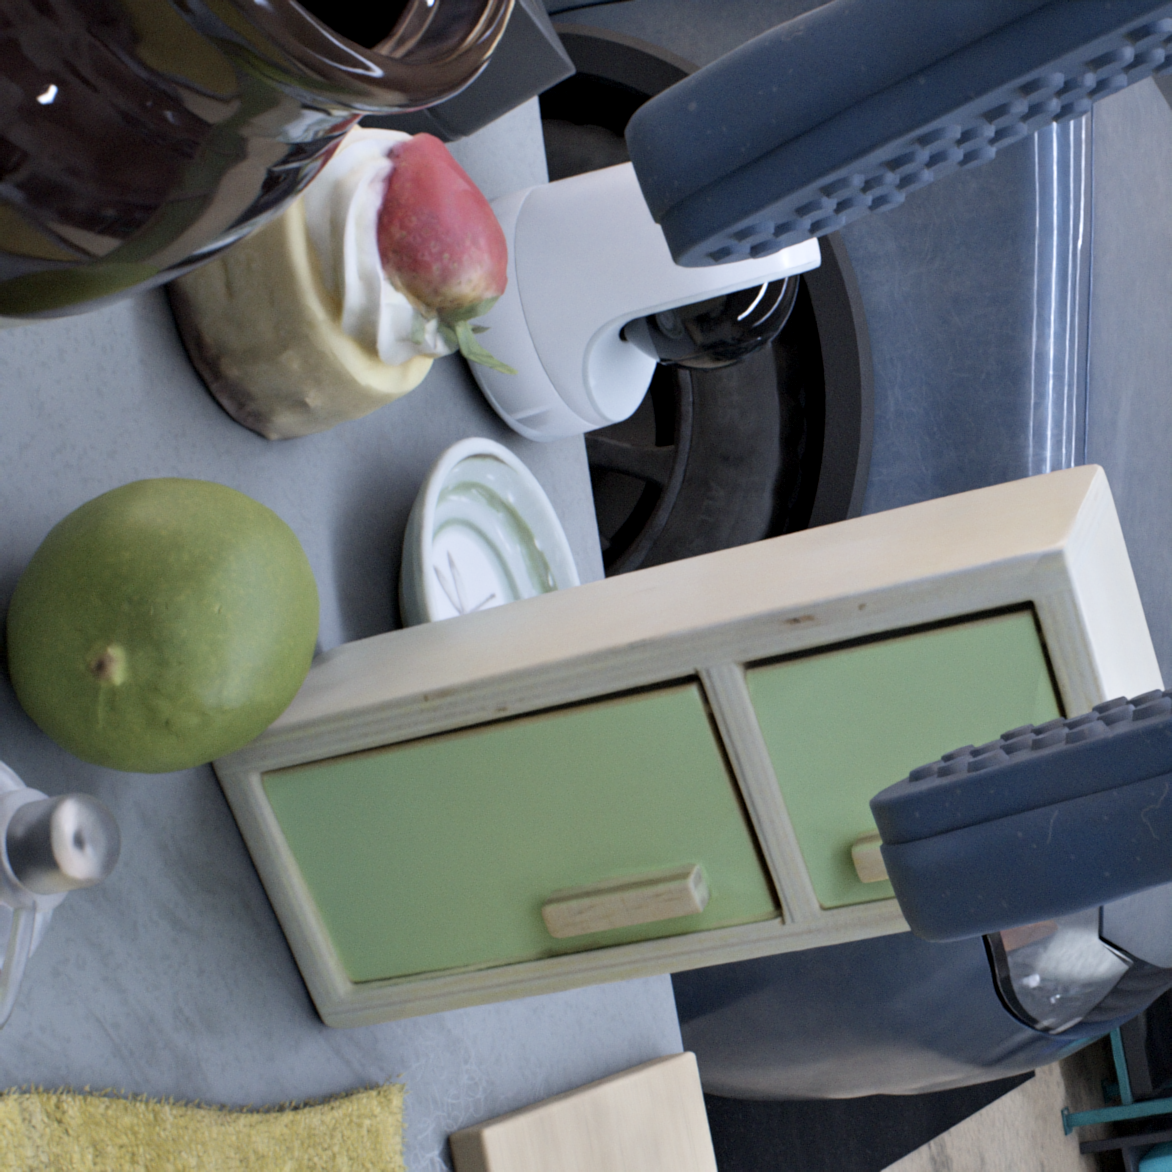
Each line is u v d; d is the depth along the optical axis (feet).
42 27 0.812
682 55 5.998
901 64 0.413
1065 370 5.946
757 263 1.959
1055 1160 14.921
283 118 0.943
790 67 0.426
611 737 1.437
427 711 1.442
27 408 1.340
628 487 6.380
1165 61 0.431
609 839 1.472
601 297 1.948
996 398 5.892
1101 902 0.448
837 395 5.874
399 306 1.577
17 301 0.950
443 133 1.889
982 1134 13.256
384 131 1.606
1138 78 0.444
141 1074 1.334
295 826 1.503
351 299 1.535
